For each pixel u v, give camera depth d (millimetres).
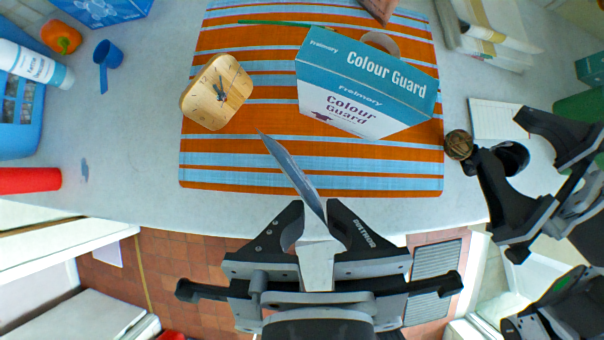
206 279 1167
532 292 931
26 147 233
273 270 90
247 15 266
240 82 232
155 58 268
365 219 267
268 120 265
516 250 93
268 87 265
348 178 265
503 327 178
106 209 264
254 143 265
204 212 266
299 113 265
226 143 264
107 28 268
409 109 129
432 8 272
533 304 134
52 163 264
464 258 1179
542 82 273
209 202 266
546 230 79
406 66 125
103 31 268
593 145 78
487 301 1177
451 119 270
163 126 267
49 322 668
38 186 214
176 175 266
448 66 271
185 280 99
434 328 1173
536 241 635
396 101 127
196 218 266
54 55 266
